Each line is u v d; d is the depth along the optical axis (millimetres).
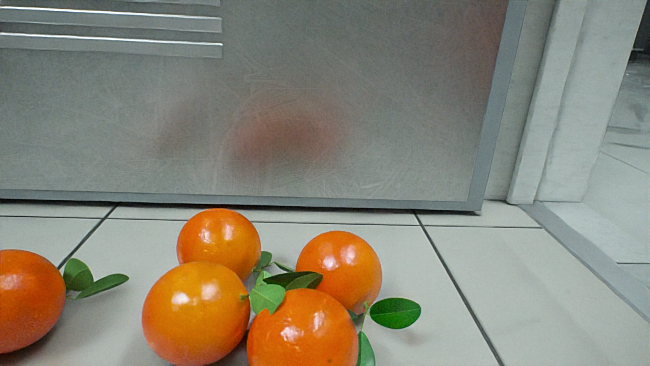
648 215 505
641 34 3416
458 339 288
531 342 289
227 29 375
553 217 479
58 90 385
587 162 507
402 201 457
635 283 361
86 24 361
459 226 451
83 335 270
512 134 486
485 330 299
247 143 418
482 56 399
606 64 461
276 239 399
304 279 264
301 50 386
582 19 429
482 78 408
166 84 390
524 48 448
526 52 450
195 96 396
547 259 395
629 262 399
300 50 386
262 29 377
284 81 396
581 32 445
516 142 491
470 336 291
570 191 522
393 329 294
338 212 462
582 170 511
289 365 201
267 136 416
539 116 467
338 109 410
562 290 349
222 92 396
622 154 754
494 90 414
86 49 369
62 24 360
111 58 377
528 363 271
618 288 353
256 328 219
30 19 356
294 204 449
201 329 223
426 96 411
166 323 222
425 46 392
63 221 406
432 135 427
